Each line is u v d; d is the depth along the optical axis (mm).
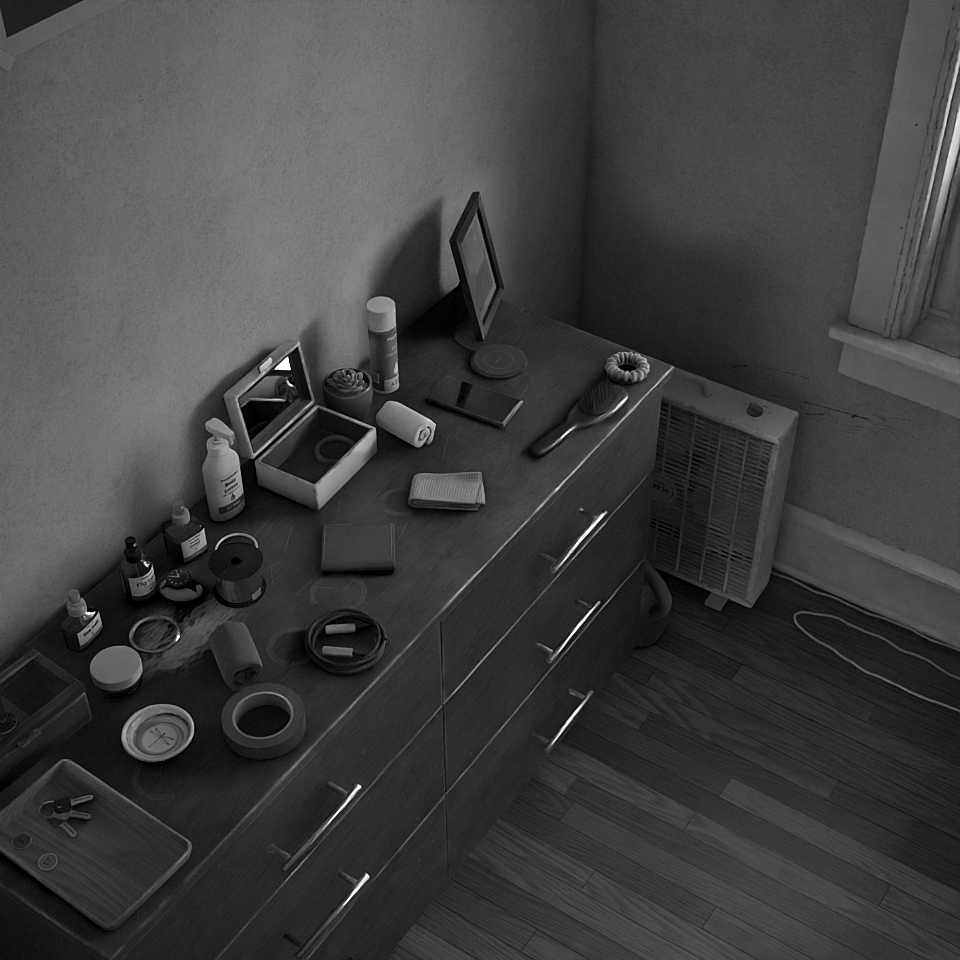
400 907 2559
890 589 3336
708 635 3338
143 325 2143
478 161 2767
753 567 3299
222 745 2024
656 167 3059
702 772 3059
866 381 3043
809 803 3003
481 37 2613
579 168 3129
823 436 3212
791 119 2820
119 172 1984
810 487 3316
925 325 2985
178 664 2130
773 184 2924
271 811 2018
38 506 2099
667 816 2978
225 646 2088
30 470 2057
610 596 2874
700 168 3000
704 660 3283
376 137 2458
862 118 2735
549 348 2689
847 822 2970
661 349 3333
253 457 2378
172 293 2170
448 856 2664
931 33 2549
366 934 2475
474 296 2654
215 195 2168
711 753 3095
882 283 2888
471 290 2639
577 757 3085
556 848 2921
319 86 2278
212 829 1924
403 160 2552
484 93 2693
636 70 2953
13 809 1929
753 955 2751
